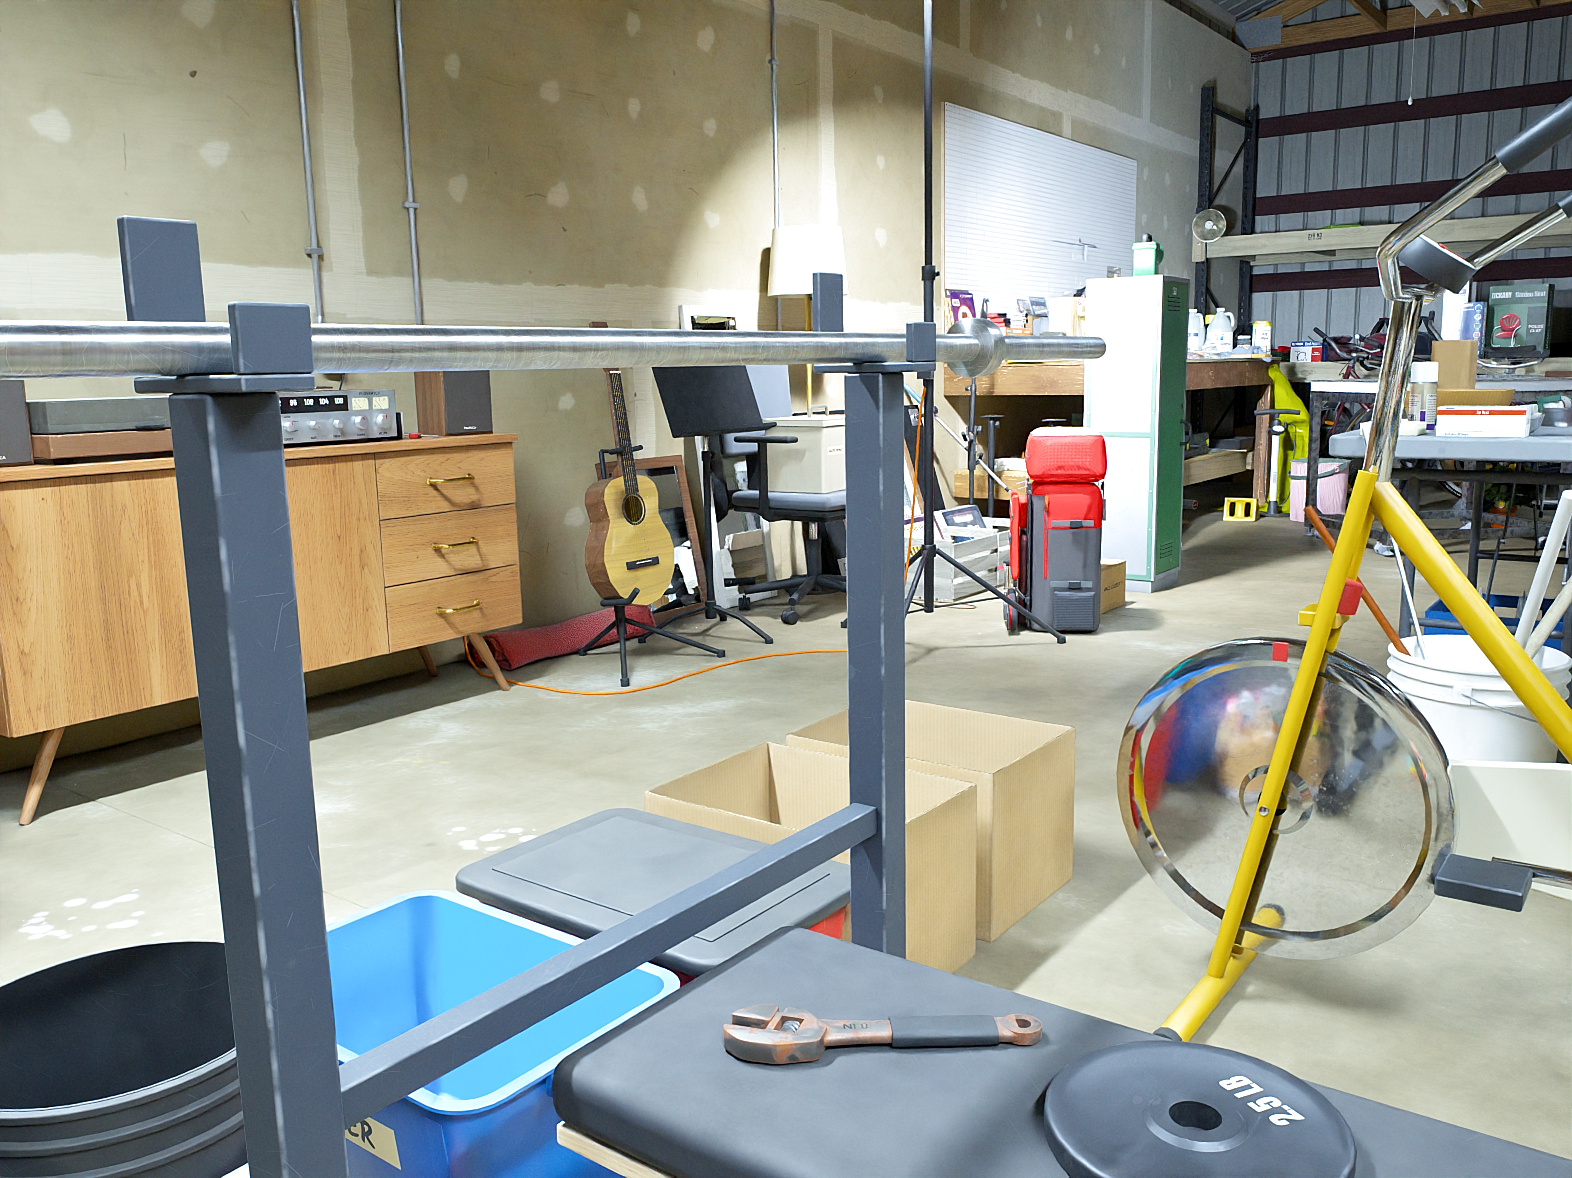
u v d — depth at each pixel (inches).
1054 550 165.84
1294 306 383.22
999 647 160.56
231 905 25.22
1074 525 164.49
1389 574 207.78
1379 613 90.25
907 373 237.50
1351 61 363.75
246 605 23.89
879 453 41.36
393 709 136.88
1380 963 74.93
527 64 158.62
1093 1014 69.86
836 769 81.19
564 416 168.90
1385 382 62.17
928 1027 31.62
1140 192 319.55
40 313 115.69
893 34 223.86
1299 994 71.51
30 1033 45.70
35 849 97.81
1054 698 135.69
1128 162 309.54
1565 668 85.75
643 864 65.45
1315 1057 65.02
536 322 163.55
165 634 109.21
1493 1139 27.36
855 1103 29.24
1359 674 64.96
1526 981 72.33
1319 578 205.43
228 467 23.36
